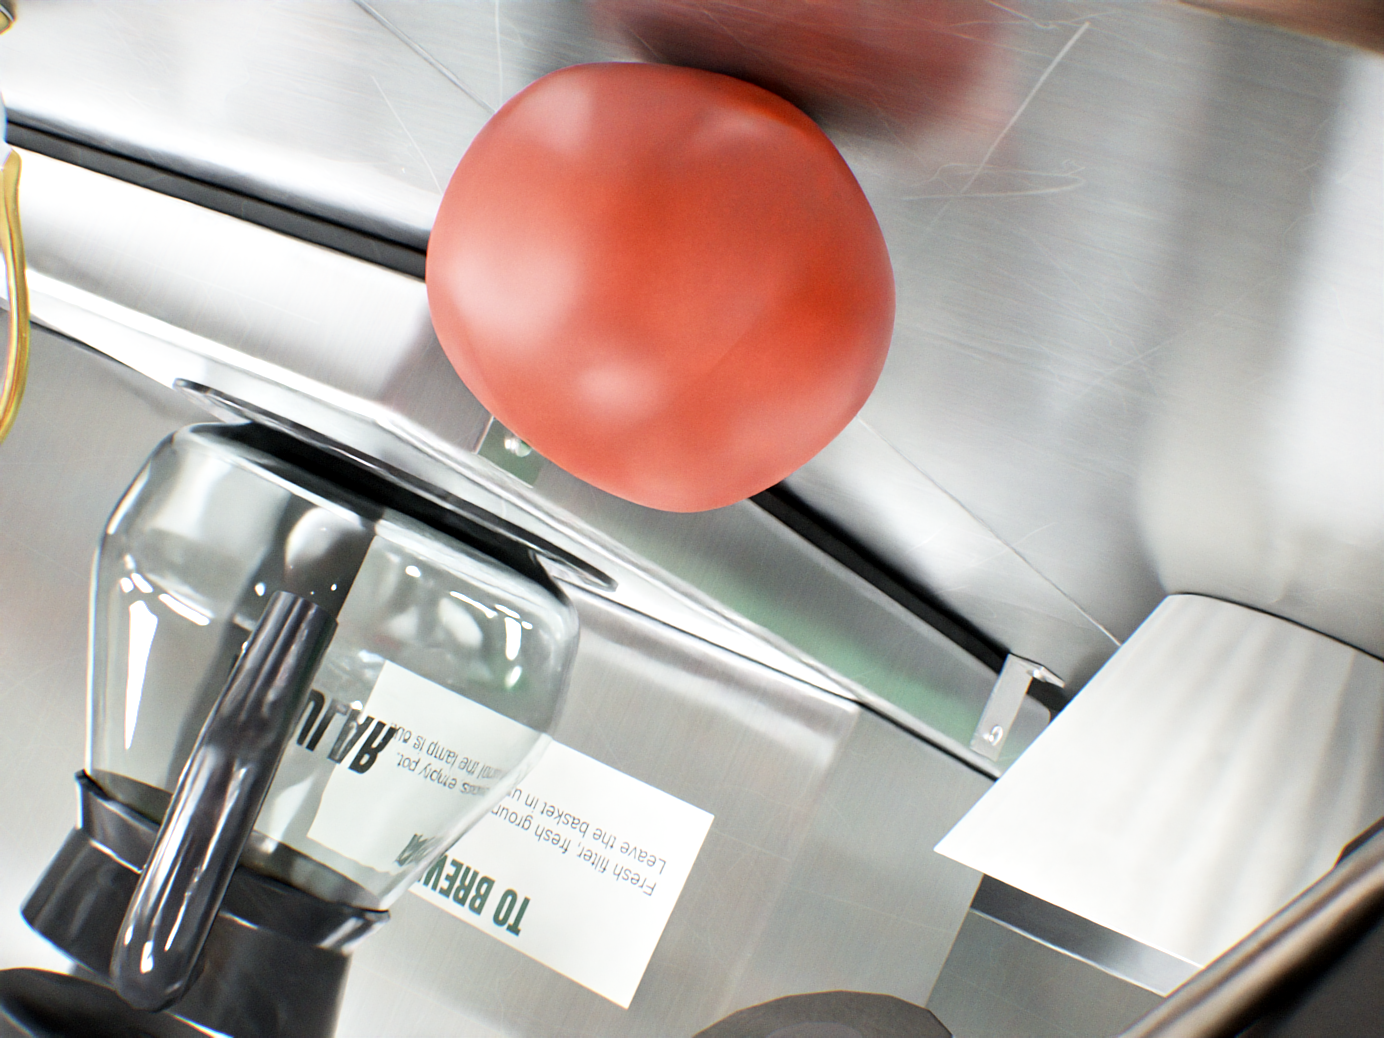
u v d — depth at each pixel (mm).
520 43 325
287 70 412
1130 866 483
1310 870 479
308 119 449
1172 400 359
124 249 583
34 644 1014
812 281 281
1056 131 259
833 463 592
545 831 815
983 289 346
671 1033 768
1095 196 276
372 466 636
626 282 274
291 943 666
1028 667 859
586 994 788
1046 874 492
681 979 772
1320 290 269
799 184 280
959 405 442
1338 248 251
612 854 799
